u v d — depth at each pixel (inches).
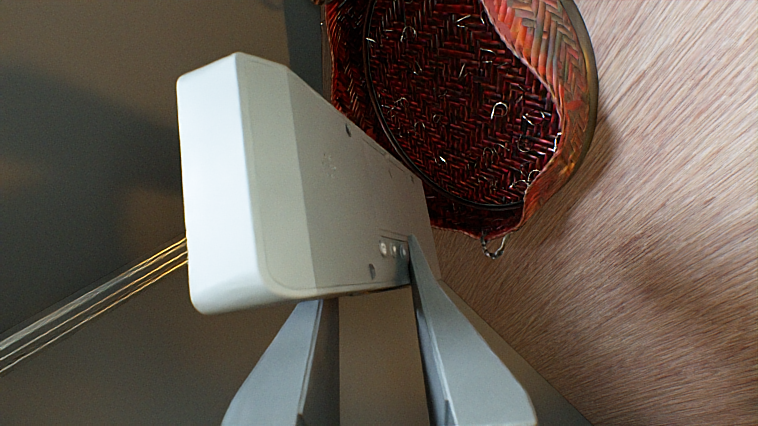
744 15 9.73
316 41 23.66
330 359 5.38
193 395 22.29
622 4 11.49
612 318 18.30
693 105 11.51
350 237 4.42
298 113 3.95
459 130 18.95
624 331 18.18
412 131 21.70
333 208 4.18
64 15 14.33
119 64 16.74
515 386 3.97
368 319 26.20
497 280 23.54
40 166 17.21
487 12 11.58
